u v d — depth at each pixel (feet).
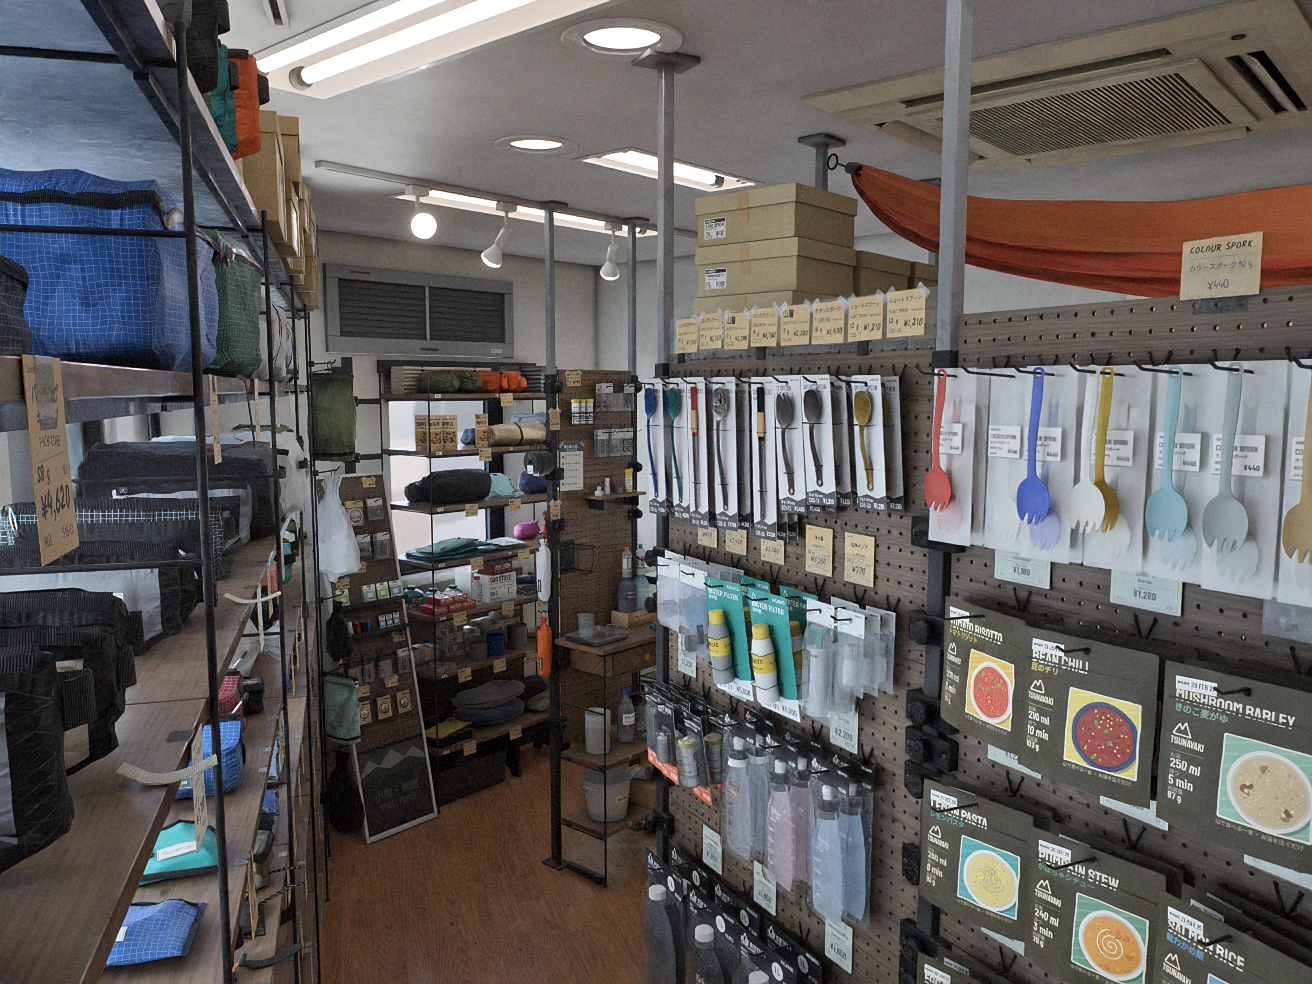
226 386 3.584
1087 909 3.813
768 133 8.618
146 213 2.815
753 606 5.469
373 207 12.108
